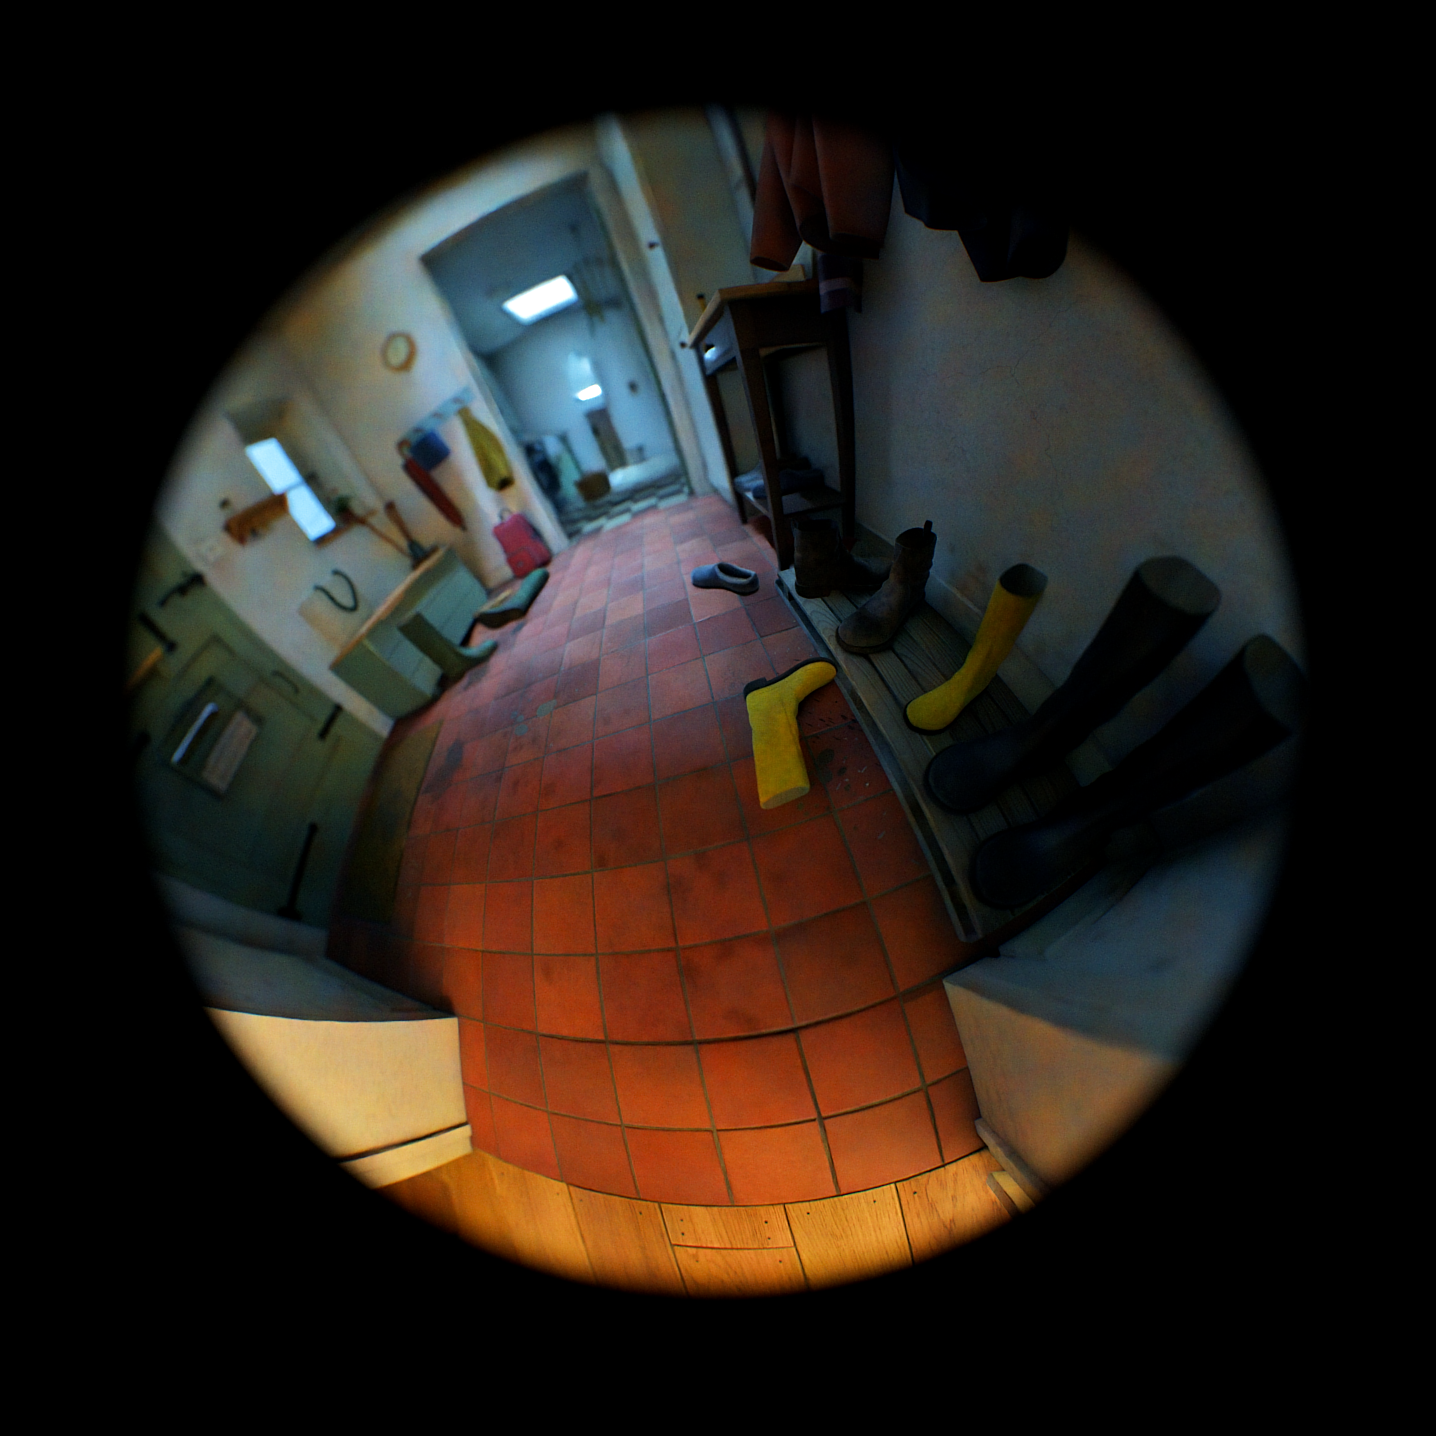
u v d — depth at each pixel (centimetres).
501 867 56.1
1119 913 15.0
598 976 39.8
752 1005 33.4
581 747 71.9
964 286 15.9
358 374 54.0
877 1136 15.7
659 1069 28.6
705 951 40.0
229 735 31.3
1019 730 32.2
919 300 24.1
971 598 54.1
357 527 97.4
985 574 47.5
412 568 133.6
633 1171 16.1
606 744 70.5
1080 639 30.4
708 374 76.7
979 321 18.8
